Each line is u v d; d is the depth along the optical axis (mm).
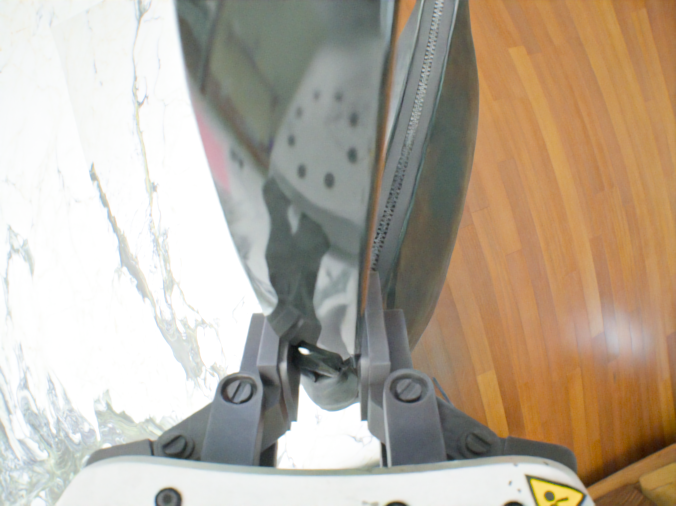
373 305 113
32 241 379
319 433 419
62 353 396
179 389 406
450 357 1349
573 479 55
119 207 381
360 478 58
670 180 1321
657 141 1299
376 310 111
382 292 172
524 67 1246
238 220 57
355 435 421
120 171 377
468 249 1309
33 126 364
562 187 1301
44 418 404
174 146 378
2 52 352
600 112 1276
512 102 1259
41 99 361
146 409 407
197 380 406
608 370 1399
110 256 387
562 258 1330
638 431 1453
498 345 1353
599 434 1438
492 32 1227
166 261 390
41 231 379
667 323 1395
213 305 397
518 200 1298
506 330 1349
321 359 106
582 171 1298
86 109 367
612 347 1387
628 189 1315
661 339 1402
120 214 382
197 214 387
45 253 382
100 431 409
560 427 1416
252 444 79
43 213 376
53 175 372
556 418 1408
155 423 410
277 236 57
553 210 1309
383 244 189
